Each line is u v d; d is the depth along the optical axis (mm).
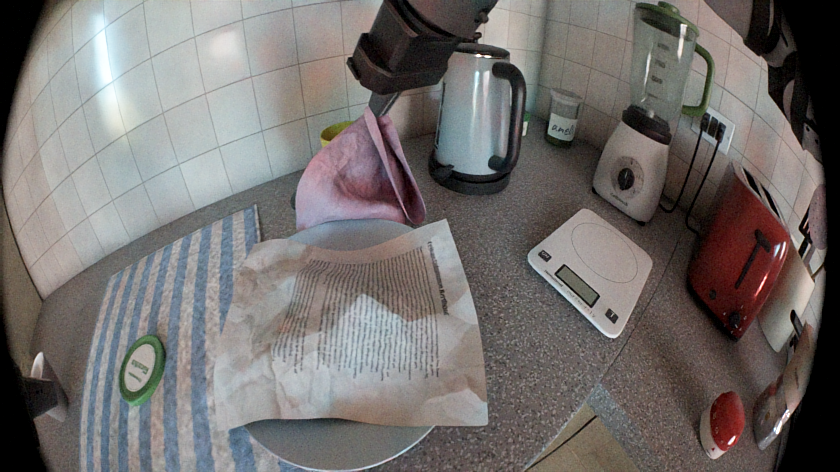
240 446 188
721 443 108
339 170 341
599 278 314
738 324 189
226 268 352
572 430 325
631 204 425
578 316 296
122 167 334
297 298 238
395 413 197
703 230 308
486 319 302
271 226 431
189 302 302
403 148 641
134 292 301
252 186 531
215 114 420
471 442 208
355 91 554
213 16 331
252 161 507
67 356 174
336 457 165
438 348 231
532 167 578
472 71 397
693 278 285
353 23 477
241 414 169
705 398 175
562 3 618
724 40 234
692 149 414
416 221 371
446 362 221
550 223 430
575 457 323
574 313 299
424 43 210
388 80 226
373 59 217
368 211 340
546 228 421
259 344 205
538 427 210
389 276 298
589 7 548
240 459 179
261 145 502
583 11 570
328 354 204
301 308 226
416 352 227
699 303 267
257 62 420
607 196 470
